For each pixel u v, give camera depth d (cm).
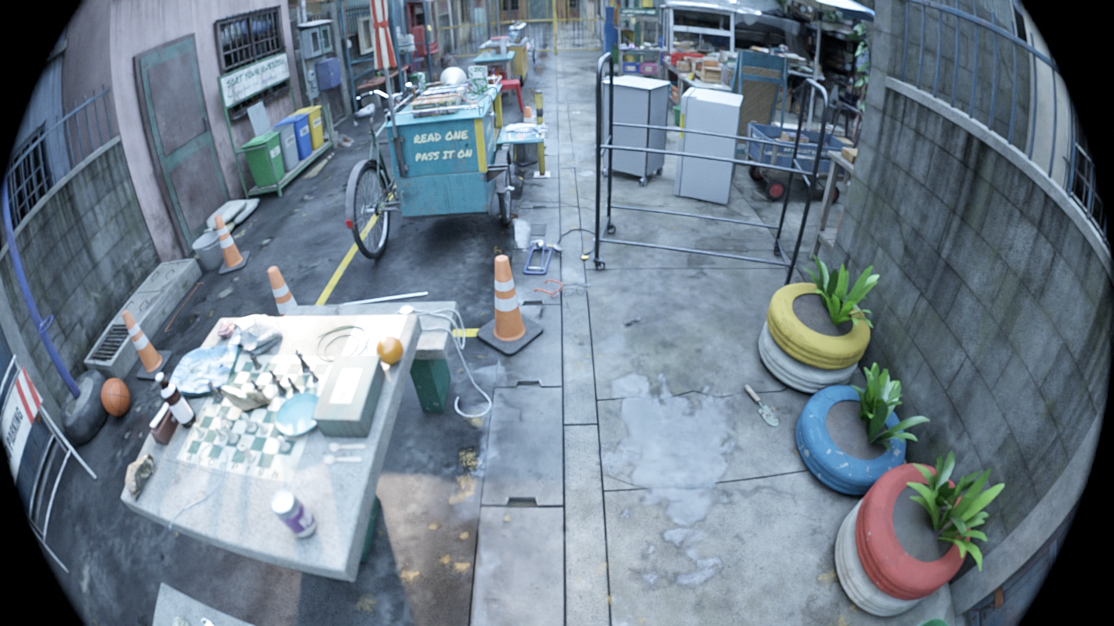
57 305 173.9
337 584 136.1
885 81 159.3
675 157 449.9
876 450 154.3
